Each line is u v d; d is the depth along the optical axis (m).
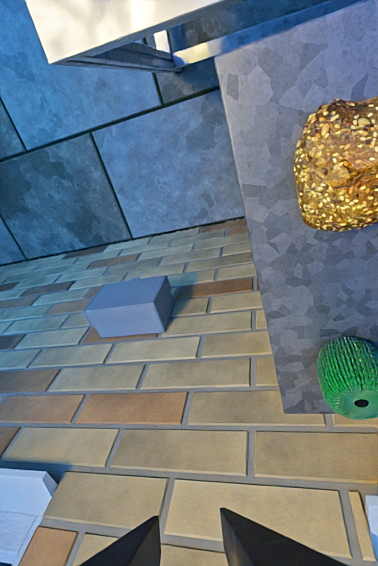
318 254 0.327
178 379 0.600
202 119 1.076
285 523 0.362
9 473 0.483
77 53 0.407
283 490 0.391
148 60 0.686
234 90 0.264
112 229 1.380
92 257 1.341
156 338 0.736
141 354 0.695
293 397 0.450
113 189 1.283
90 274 1.184
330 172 0.252
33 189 1.352
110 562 0.066
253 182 0.301
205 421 0.507
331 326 0.372
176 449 0.478
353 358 0.339
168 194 1.244
